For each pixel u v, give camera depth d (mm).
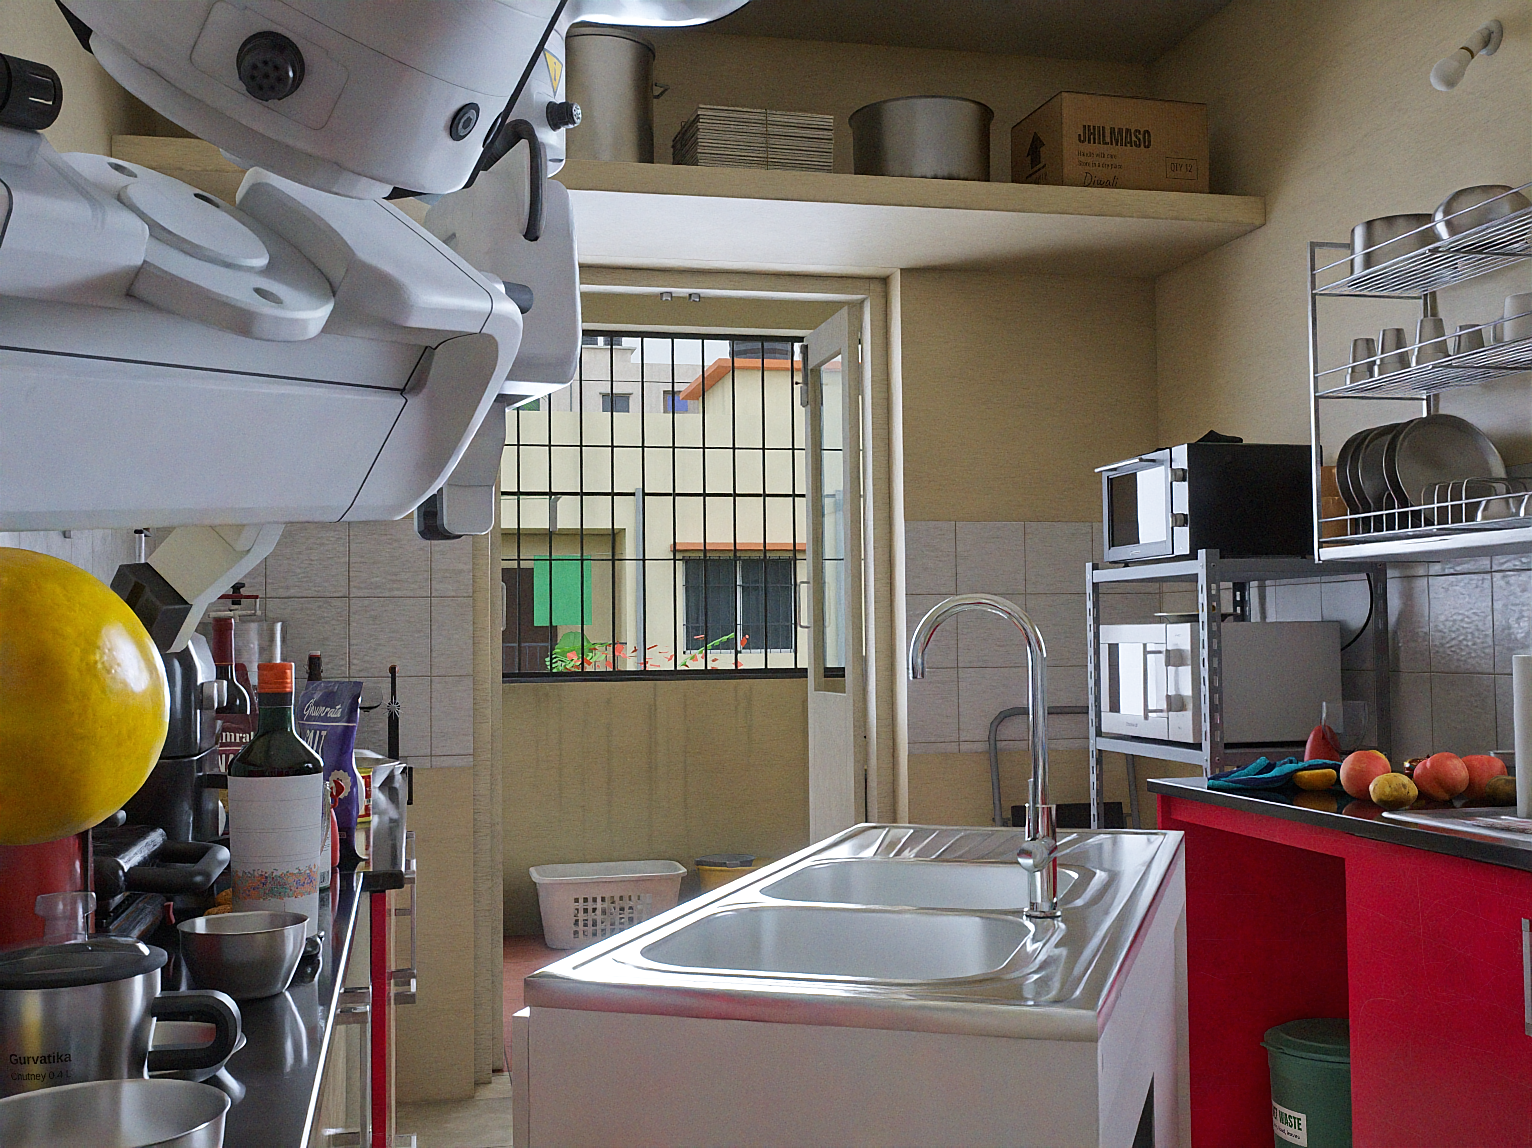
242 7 276
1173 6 4134
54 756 342
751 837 6464
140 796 1653
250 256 331
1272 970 3182
